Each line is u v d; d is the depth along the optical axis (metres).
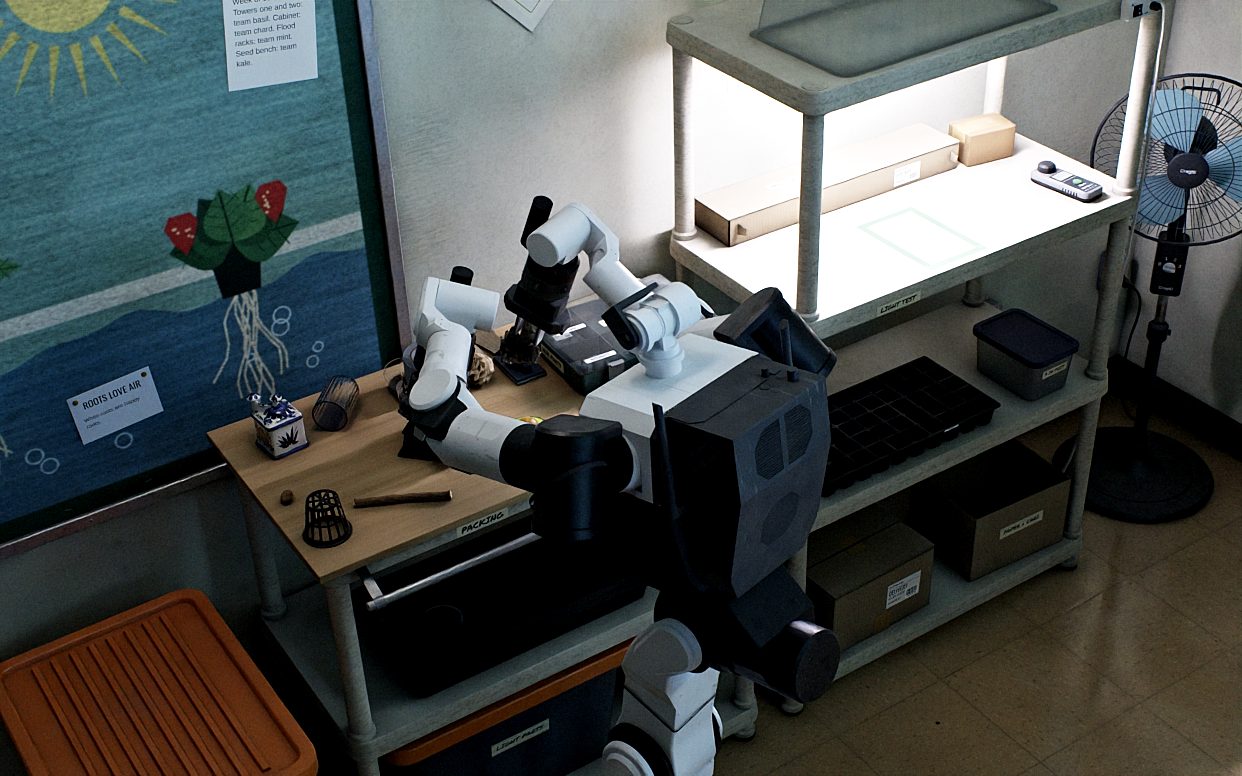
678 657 2.393
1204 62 3.984
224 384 2.958
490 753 3.135
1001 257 3.230
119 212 2.691
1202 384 4.338
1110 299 3.531
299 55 2.740
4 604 2.929
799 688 2.293
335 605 2.692
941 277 3.154
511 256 3.210
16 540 2.858
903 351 3.771
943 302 4.031
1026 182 3.458
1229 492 4.189
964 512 3.705
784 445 2.160
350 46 2.787
